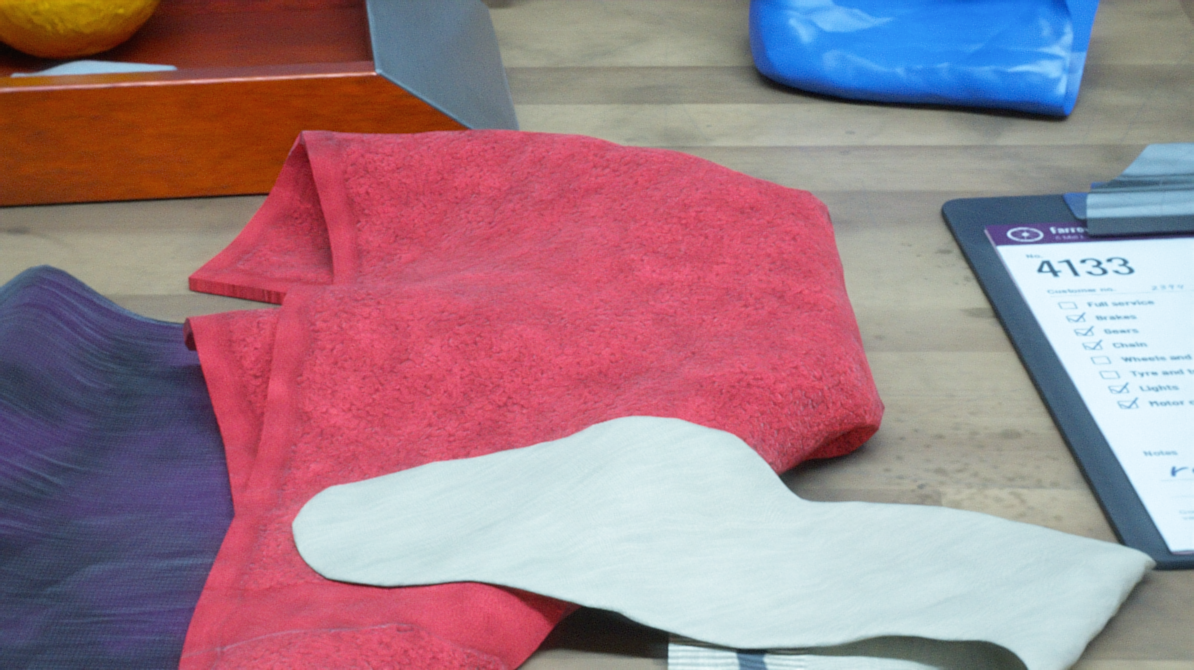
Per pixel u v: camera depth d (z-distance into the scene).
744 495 0.668
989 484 0.710
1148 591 0.658
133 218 0.884
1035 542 0.671
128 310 0.802
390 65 0.901
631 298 0.736
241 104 0.887
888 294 0.822
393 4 0.969
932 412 0.748
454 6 1.020
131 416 0.746
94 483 0.710
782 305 0.726
